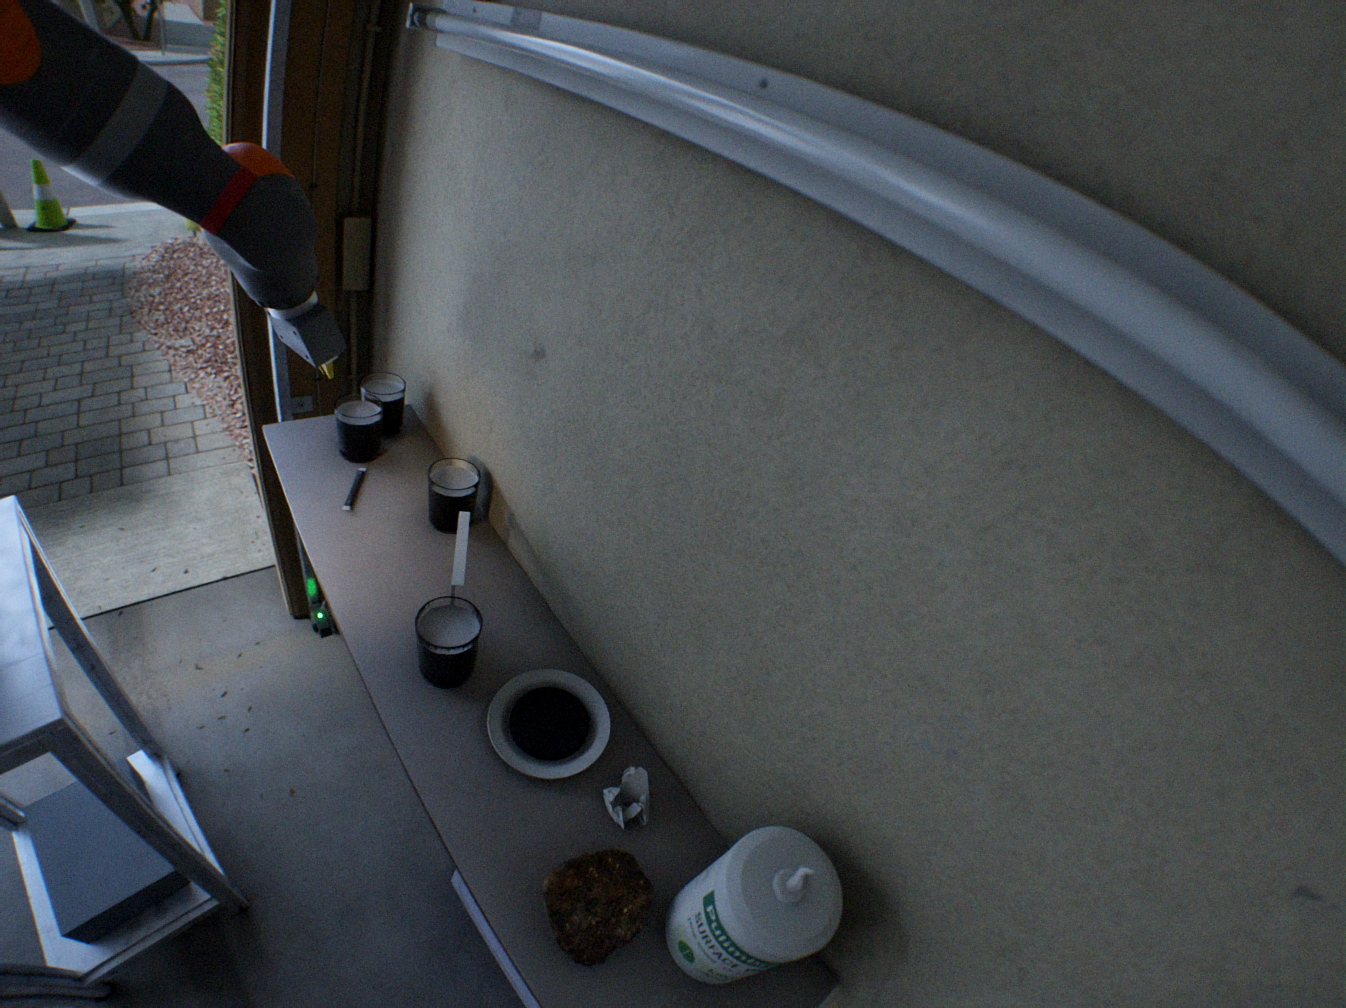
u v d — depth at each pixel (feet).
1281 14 0.567
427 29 2.018
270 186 1.721
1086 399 0.973
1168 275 0.728
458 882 4.038
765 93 1.135
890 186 0.880
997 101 0.924
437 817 1.917
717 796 2.169
